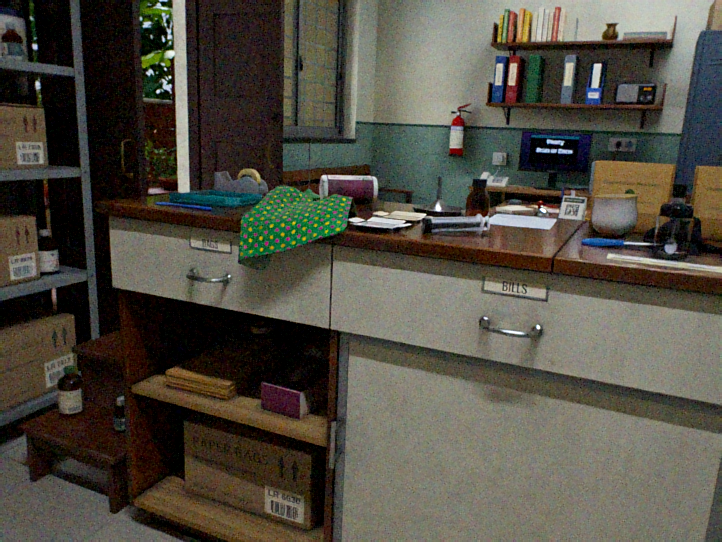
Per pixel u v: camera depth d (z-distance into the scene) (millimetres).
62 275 2180
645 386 1025
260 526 1578
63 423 1878
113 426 1873
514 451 1178
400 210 1547
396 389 1263
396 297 1191
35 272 2097
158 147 11529
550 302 1066
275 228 1240
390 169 5231
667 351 1000
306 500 1549
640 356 1020
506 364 1145
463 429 1215
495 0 4614
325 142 4507
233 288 1358
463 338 1148
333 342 1297
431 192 5114
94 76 2245
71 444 1763
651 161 4372
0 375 2011
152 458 1716
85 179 2166
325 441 1367
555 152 4432
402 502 1309
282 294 1305
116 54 2176
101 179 2323
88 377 2028
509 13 4388
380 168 5268
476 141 4874
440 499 1268
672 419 1044
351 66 4833
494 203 4906
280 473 1565
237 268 1343
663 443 1058
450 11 4769
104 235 2372
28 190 2387
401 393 1260
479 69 4759
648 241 1129
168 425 1759
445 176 5036
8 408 2054
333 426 1294
